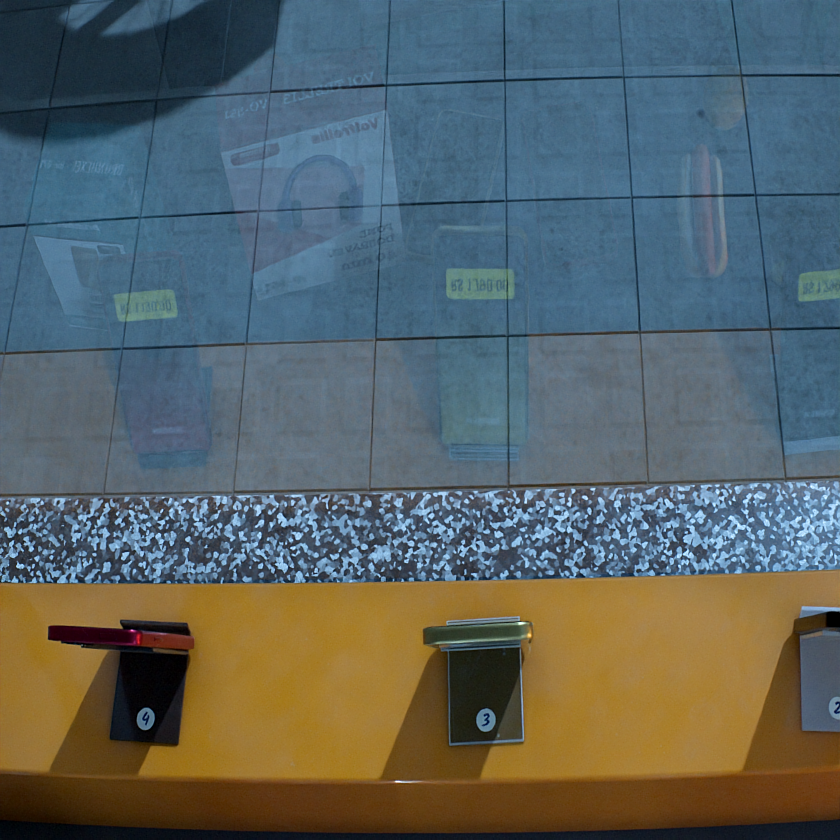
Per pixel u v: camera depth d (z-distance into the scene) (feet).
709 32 7.334
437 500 4.307
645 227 6.814
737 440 6.274
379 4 7.597
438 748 3.486
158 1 7.765
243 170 7.172
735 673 3.502
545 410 6.418
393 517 4.294
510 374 6.515
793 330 6.501
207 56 7.548
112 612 3.718
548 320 6.629
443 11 7.538
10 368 6.772
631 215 6.854
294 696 3.577
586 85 7.234
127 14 7.745
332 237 6.944
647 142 7.040
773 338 6.485
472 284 6.751
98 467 6.487
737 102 7.107
